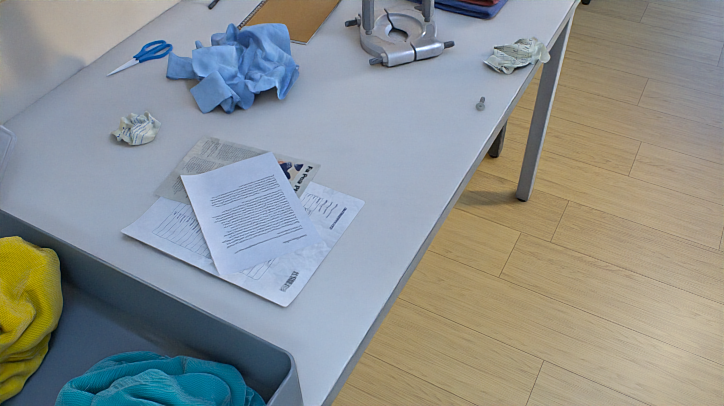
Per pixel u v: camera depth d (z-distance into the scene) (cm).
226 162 99.2
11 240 72.6
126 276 71.1
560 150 210.5
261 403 69.0
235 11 131.6
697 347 158.5
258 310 80.1
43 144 103.9
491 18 126.6
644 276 174.0
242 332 65.1
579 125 219.0
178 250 86.6
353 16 128.8
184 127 105.8
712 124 217.2
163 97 111.7
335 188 94.7
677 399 149.2
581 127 218.2
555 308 167.7
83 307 80.7
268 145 102.0
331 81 113.5
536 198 195.6
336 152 100.3
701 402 148.5
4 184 97.5
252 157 99.8
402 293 172.6
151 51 120.9
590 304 168.3
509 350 159.5
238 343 67.7
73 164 100.2
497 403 149.9
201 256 86.0
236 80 111.9
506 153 210.3
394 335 163.6
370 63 114.5
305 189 94.7
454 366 156.9
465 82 112.1
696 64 241.6
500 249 182.1
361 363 158.3
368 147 100.9
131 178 97.6
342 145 101.4
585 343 160.2
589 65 243.3
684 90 230.7
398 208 91.5
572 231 186.0
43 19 108.4
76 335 77.9
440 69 115.0
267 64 113.7
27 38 106.9
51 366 75.0
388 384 154.1
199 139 103.5
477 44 120.3
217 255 85.7
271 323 78.7
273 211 91.6
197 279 83.7
